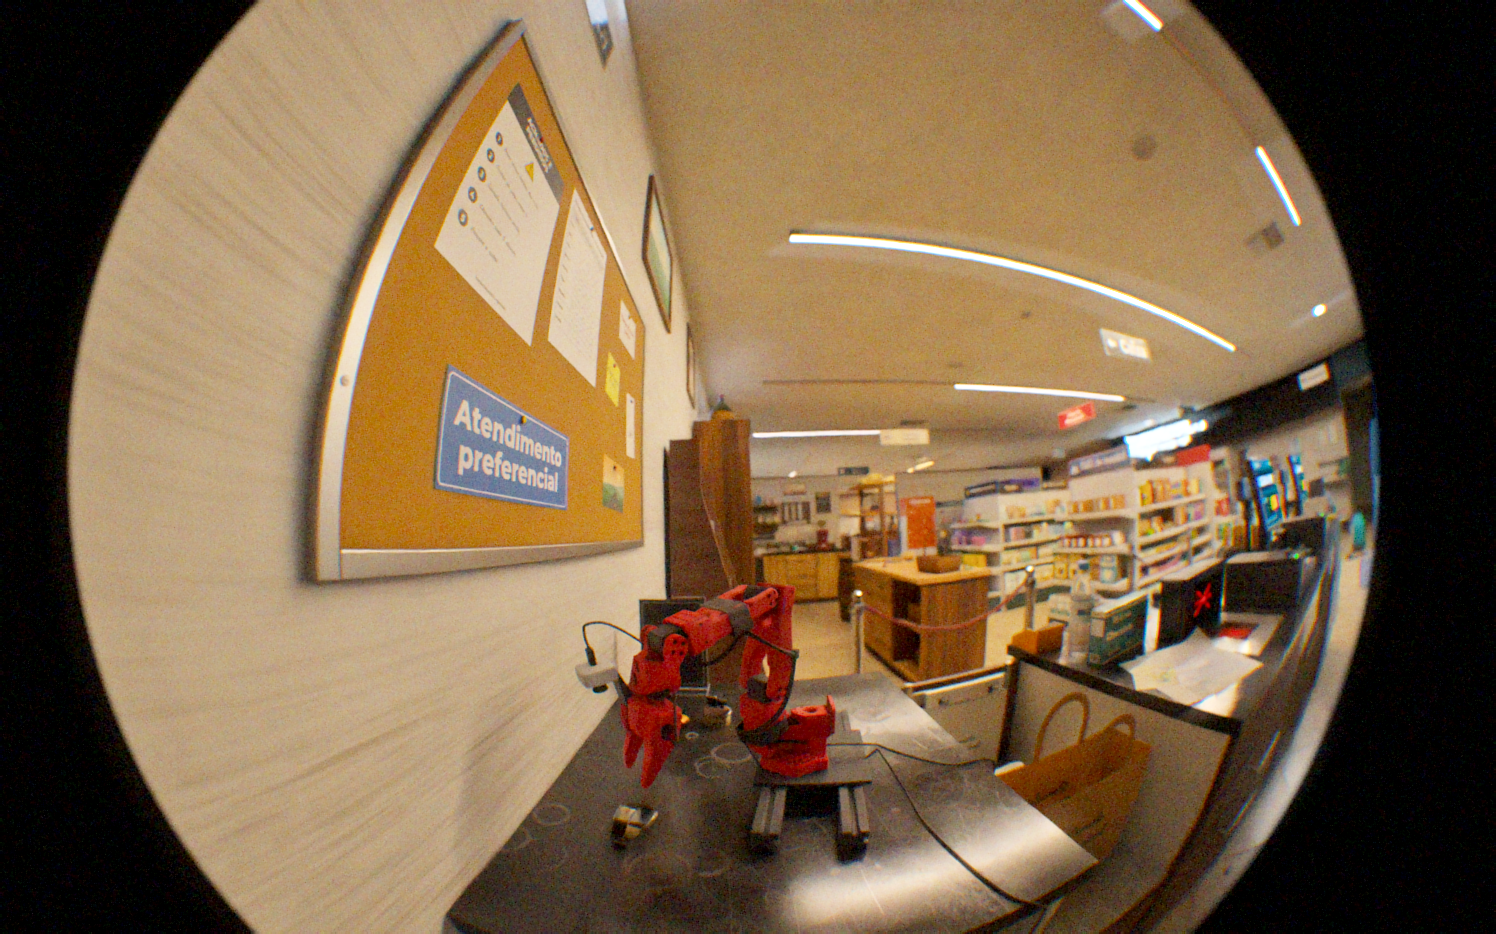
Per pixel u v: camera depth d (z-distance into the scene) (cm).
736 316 277.6
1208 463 225.9
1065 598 276.1
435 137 21.0
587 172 63.5
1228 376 243.3
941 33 65.5
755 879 25.9
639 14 68.9
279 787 7.2
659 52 85.4
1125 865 18.0
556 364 55.0
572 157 52.2
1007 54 63.5
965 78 81.5
